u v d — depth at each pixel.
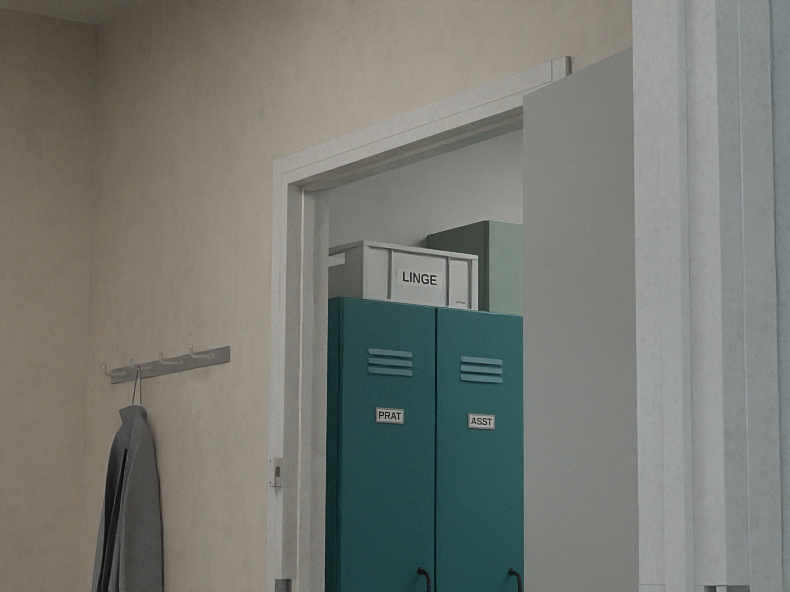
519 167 5.984
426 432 5.056
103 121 5.734
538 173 3.750
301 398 4.662
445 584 5.031
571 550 3.535
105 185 5.680
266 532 4.686
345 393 4.929
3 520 5.472
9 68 5.653
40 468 5.555
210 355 4.993
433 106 4.205
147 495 5.151
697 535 1.794
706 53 1.843
